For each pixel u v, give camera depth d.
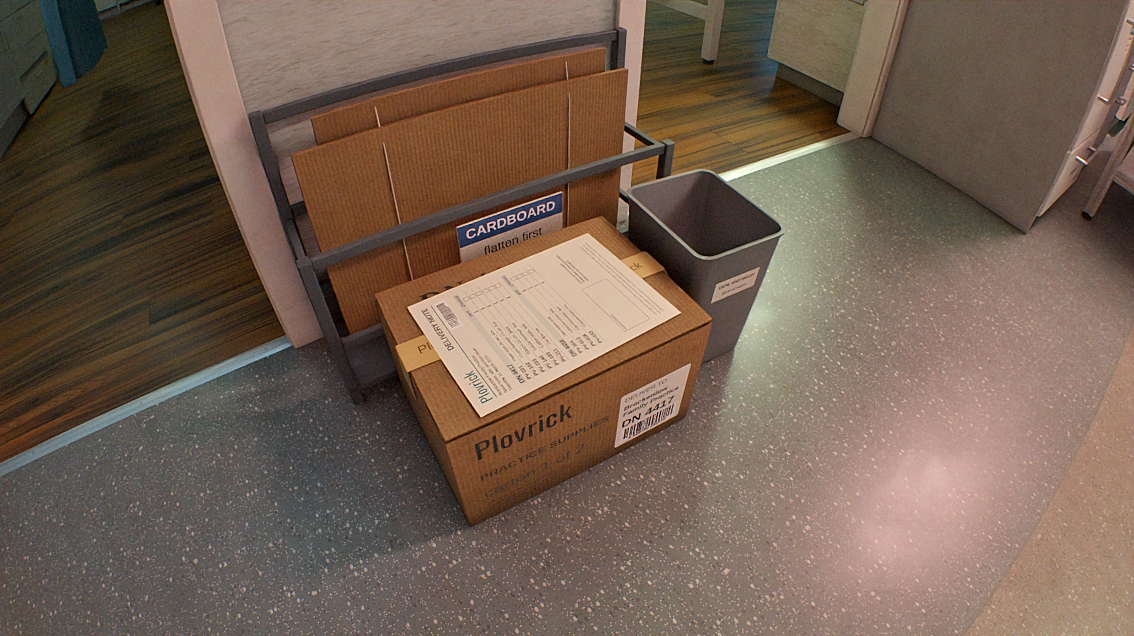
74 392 0.864
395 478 0.798
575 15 0.888
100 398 0.861
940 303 1.102
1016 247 1.280
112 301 1.056
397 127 0.740
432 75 0.784
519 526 0.751
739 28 2.541
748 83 1.962
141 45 2.803
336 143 0.702
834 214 1.333
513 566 0.708
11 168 1.644
